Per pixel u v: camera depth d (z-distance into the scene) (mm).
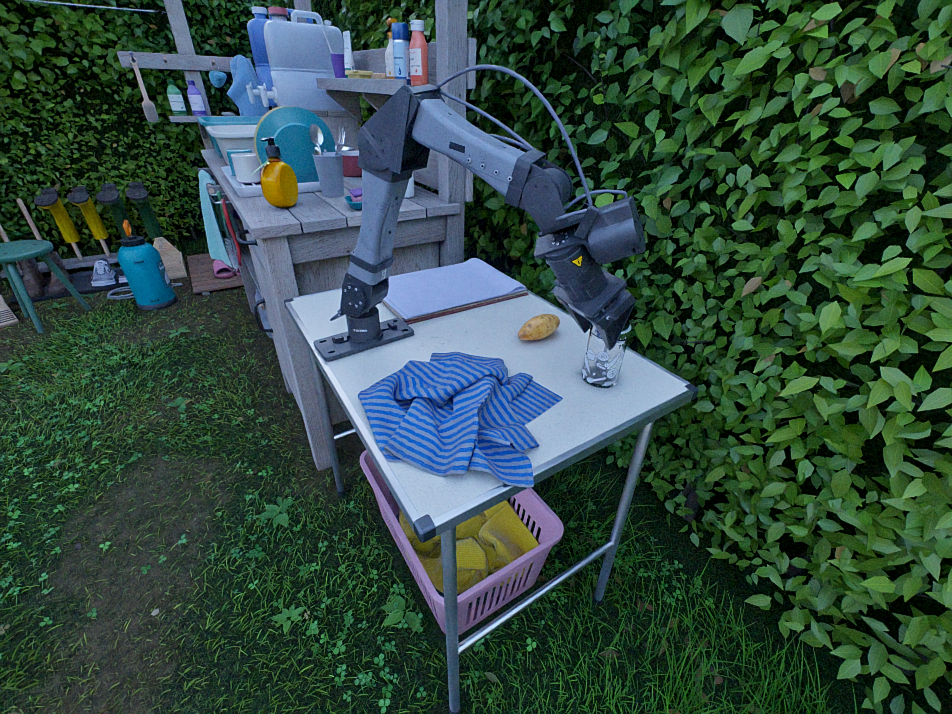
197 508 1321
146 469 1444
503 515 1175
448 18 1019
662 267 1200
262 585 1127
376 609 1086
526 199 555
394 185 642
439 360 805
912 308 672
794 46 804
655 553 1246
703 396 1014
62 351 2004
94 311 2347
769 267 814
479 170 567
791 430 792
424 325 925
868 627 1088
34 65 2610
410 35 2011
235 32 2923
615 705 931
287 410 1723
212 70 2712
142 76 2895
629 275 1138
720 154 889
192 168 3250
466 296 1015
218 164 1686
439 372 755
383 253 725
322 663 980
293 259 1097
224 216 1509
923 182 623
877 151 624
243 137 1507
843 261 698
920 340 696
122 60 2476
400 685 949
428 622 1064
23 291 2076
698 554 1248
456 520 523
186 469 1450
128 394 1771
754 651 1033
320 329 894
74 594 1089
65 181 2788
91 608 1062
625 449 1473
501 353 838
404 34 1164
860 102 725
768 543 966
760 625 1084
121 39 2680
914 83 674
